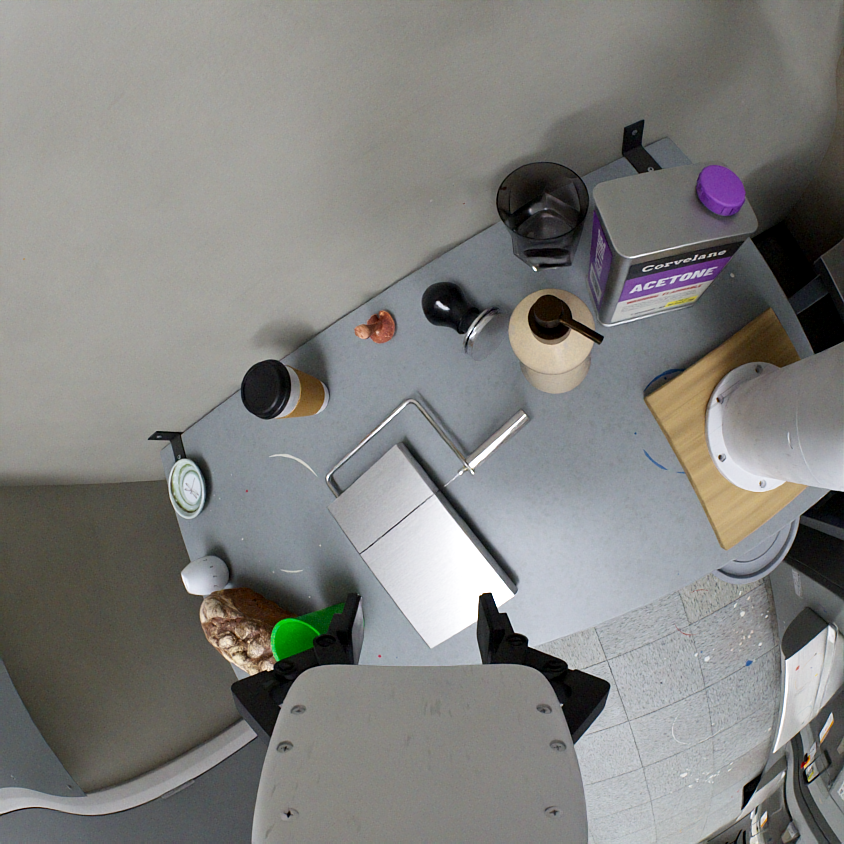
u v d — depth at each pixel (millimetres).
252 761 592
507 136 314
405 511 426
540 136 325
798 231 802
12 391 305
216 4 122
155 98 162
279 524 520
